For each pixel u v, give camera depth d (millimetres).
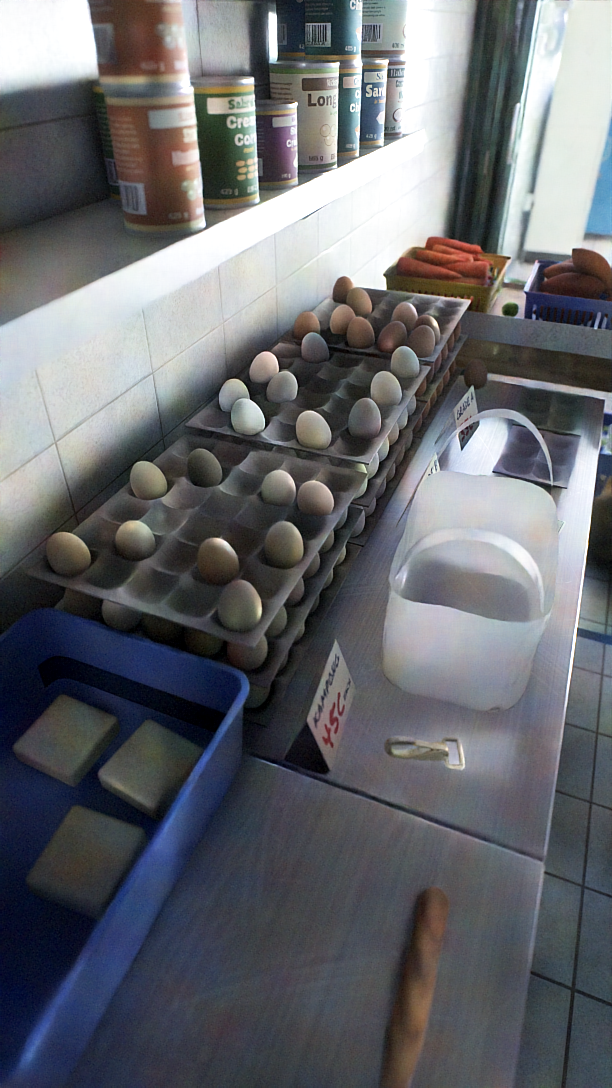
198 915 533
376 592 834
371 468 879
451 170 2203
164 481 769
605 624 1892
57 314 430
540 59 3528
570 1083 1068
